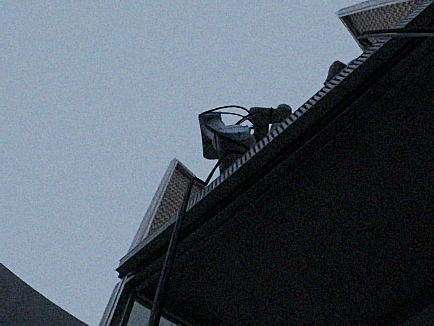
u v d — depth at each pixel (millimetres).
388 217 613
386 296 763
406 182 568
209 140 923
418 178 563
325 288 728
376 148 532
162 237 615
